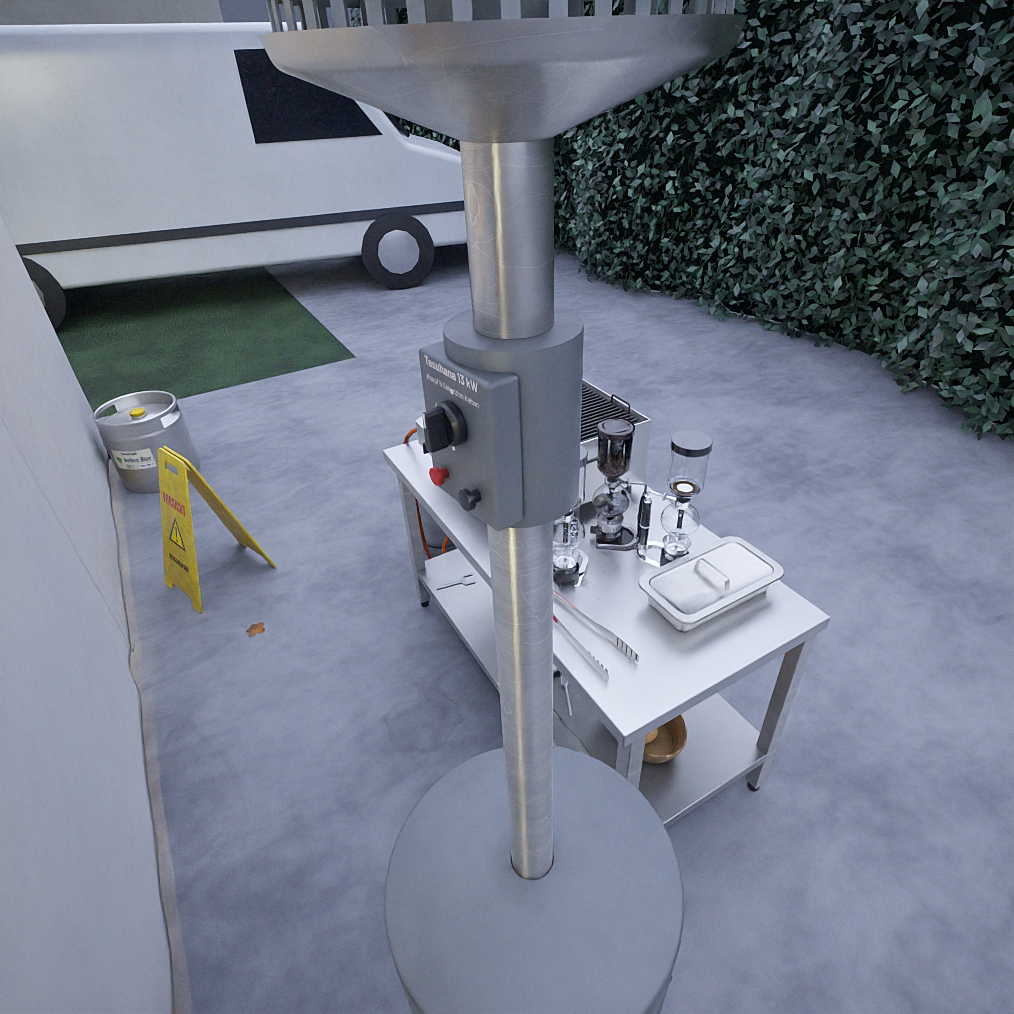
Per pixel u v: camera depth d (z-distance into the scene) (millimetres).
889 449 3425
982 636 2353
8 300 2412
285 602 2611
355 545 2897
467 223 421
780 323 4973
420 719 2134
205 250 5319
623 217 5356
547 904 899
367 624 2495
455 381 455
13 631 1286
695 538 1719
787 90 4069
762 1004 1476
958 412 3730
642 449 1810
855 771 1940
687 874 1710
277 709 2185
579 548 1701
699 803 1680
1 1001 808
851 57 3409
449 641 2410
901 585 2583
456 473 511
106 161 4796
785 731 2059
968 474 3209
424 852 988
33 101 4488
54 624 1554
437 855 978
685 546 1624
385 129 5253
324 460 3511
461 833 998
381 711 2164
